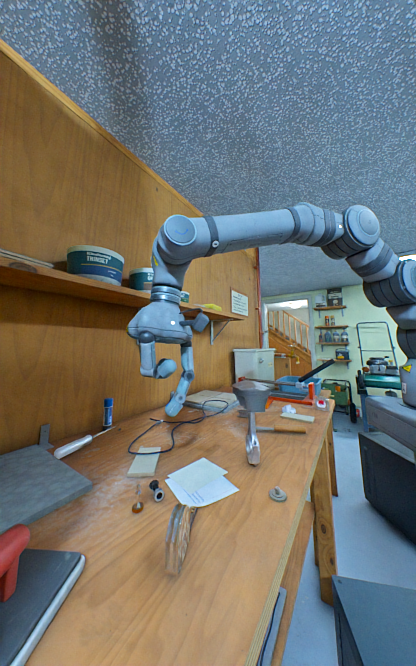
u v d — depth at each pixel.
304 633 0.785
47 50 0.775
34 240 0.600
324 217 0.451
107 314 0.761
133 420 0.755
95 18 0.700
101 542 0.289
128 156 0.898
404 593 0.652
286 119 1.016
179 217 0.339
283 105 0.956
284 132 1.078
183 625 0.203
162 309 0.381
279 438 0.606
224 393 1.074
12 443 0.526
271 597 0.234
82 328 0.686
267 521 0.322
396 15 0.695
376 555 1.074
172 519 0.261
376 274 0.505
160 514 0.336
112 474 0.440
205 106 0.959
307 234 0.446
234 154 1.202
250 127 1.053
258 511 0.341
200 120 1.019
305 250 2.432
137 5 0.673
